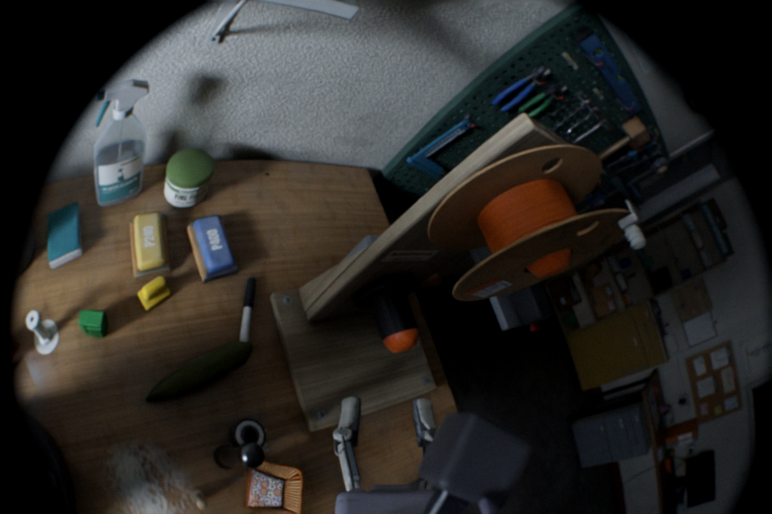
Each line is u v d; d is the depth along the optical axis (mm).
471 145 801
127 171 367
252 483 405
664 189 1788
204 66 347
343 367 558
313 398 512
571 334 2776
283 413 496
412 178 892
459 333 2124
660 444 2002
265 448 462
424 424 227
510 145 241
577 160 249
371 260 399
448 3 356
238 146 574
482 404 2043
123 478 322
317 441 511
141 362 392
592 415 2505
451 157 837
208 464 406
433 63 511
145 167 458
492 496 90
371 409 561
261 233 568
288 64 423
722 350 1853
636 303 2446
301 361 521
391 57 475
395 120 666
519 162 237
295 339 526
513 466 93
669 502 1913
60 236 315
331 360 550
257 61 389
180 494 366
